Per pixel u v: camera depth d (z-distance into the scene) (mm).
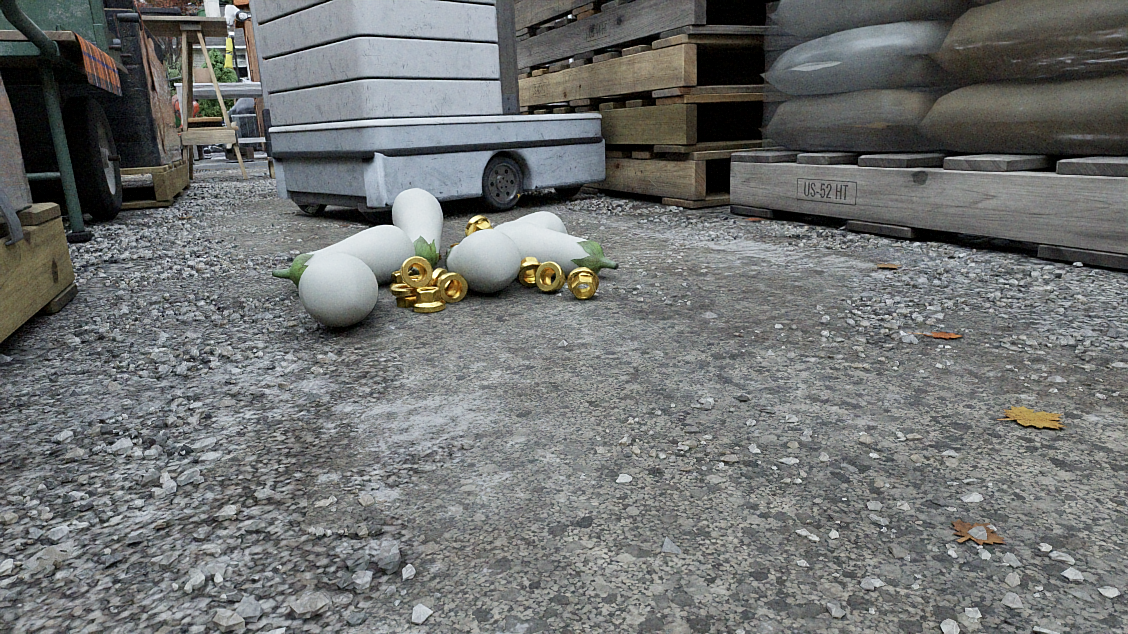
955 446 420
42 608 313
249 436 483
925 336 626
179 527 375
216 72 21945
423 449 452
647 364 587
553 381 557
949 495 366
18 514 392
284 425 498
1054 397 484
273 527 367
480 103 1615
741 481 391
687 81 1565
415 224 1023
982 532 328
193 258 1221
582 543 339
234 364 641
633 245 1163
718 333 663
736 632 275
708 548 331
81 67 1609
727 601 294
